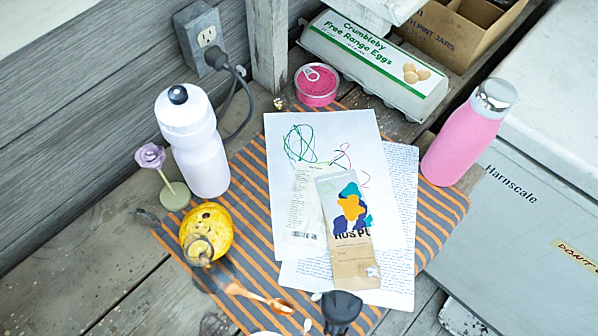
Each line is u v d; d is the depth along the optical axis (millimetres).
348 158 732
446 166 650
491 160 815
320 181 709
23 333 590
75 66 528
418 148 745
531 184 781
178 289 622
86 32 509
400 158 734
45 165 595
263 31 670
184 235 634
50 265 637
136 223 672
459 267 1200
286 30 681
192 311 607
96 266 638
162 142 779
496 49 868
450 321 1426
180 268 637
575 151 678
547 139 691
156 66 639
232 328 596
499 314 1216
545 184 758
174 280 628
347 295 537
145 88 651
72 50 510
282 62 739
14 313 603
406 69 747
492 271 1086
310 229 666
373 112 784
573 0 856
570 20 827
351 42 777
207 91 785
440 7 759
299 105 790
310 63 798
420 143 753
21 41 440
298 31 904
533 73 759
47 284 624
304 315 605
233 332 594
